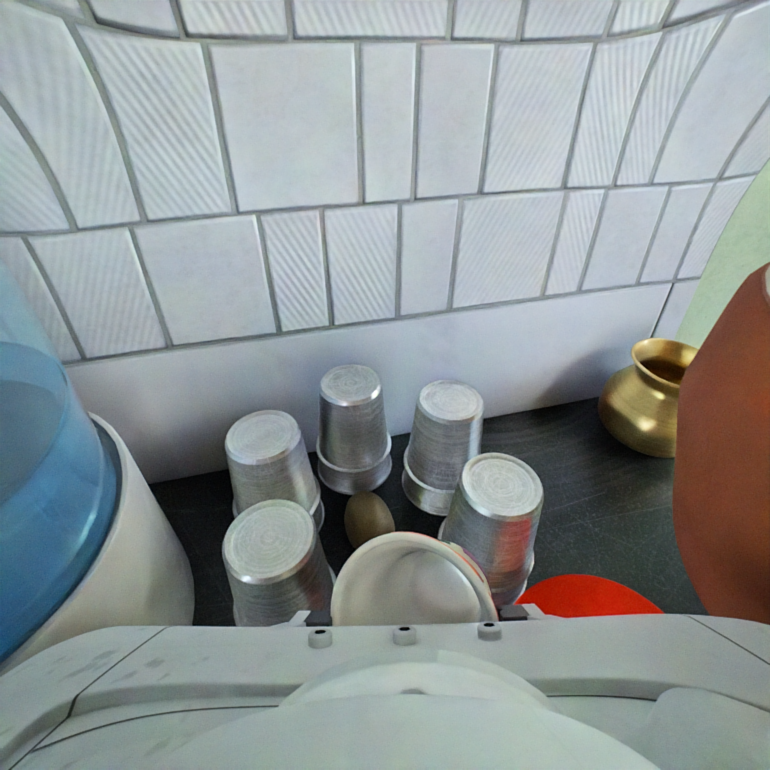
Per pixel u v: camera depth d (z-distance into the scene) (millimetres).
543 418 505
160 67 244
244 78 257
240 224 307
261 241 320
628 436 438
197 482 432
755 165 392
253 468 287
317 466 407
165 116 258
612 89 317
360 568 161
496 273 389
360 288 361
